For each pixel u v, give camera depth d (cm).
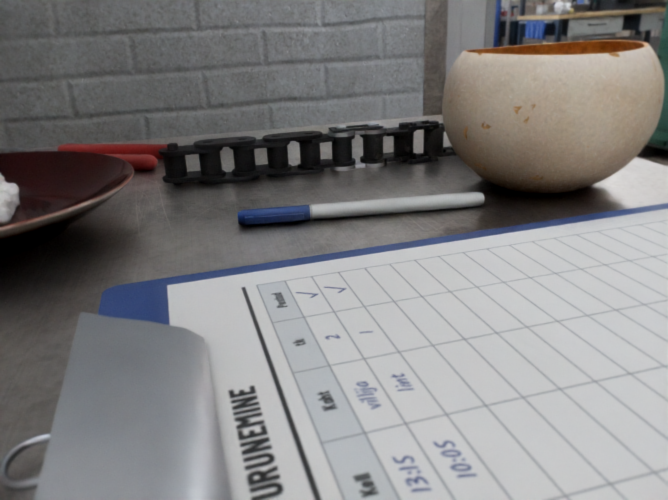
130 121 122.7
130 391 16.4
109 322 19.7
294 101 128.8
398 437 16.2
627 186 38.1
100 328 19.1
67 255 31.1
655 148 402.8
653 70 33.0
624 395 17.5
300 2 122.0
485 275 25.7
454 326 21.7
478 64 34.5
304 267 27.4
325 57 127.0
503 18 608.1
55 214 28.5
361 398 17.9
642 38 619.1
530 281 24.9
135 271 28.7
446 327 21.6
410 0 126.8
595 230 30.1
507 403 17.4
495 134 34.0
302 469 15.2
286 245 31.0
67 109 119.2
